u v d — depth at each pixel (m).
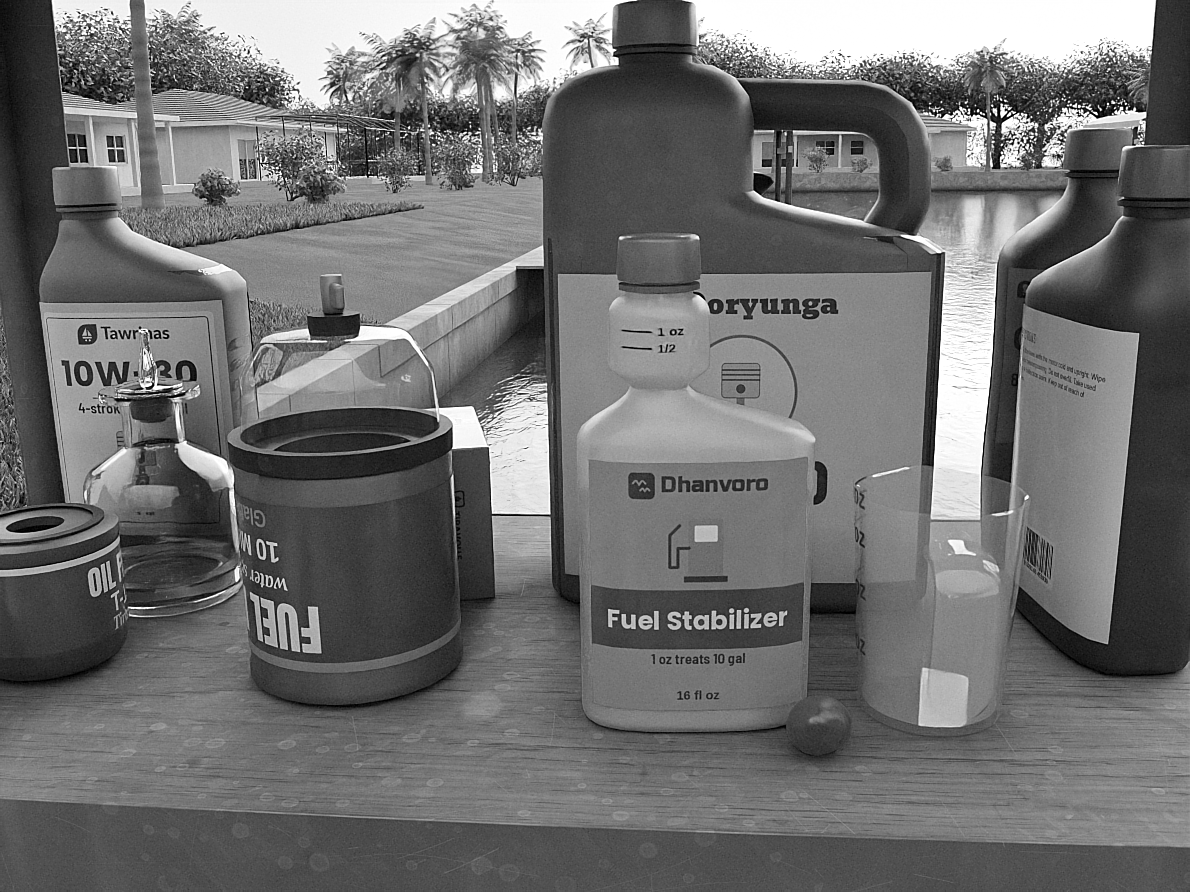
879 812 0.383
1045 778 0.402
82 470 0.632
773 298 0.514
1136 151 0.444
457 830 0.382
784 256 0.510
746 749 0.427
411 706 0.465
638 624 0.425
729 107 0.506
